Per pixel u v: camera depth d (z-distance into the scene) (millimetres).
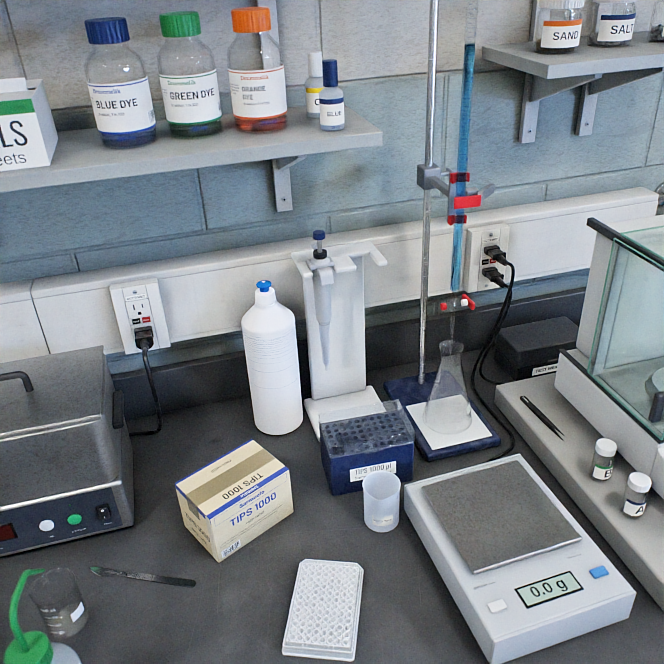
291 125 864
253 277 1039
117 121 776
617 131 1149
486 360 1252
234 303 1053
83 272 1001
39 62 852
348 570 842
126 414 1132
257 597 825
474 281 1139
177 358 1132
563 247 1182
